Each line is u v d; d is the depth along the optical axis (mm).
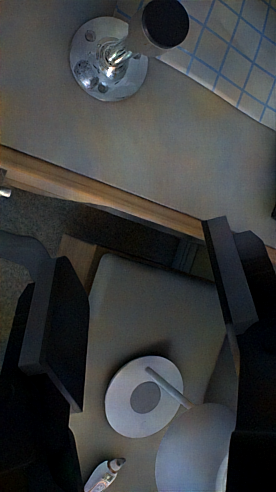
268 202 448
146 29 252
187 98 393
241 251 104
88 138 360
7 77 326
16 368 97
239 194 431
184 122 395
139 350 917
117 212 1245
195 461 619
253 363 75
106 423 907
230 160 422
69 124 352
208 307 977
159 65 378
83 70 347
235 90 411
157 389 929
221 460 600
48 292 107
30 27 328
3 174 441
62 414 96
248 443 60
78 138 356
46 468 74
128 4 356
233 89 410
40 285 110
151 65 375
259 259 101
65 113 349
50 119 345
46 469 74
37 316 102
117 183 376
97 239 1337
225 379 1102
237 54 408
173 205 402
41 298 106
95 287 876
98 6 348
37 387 91
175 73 385
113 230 1355
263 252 101
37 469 70
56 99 344
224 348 1140
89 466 903
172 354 953
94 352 874
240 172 429
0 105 327
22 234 1239
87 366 871
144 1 361
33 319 102
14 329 107
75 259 1064
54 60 340
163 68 380
